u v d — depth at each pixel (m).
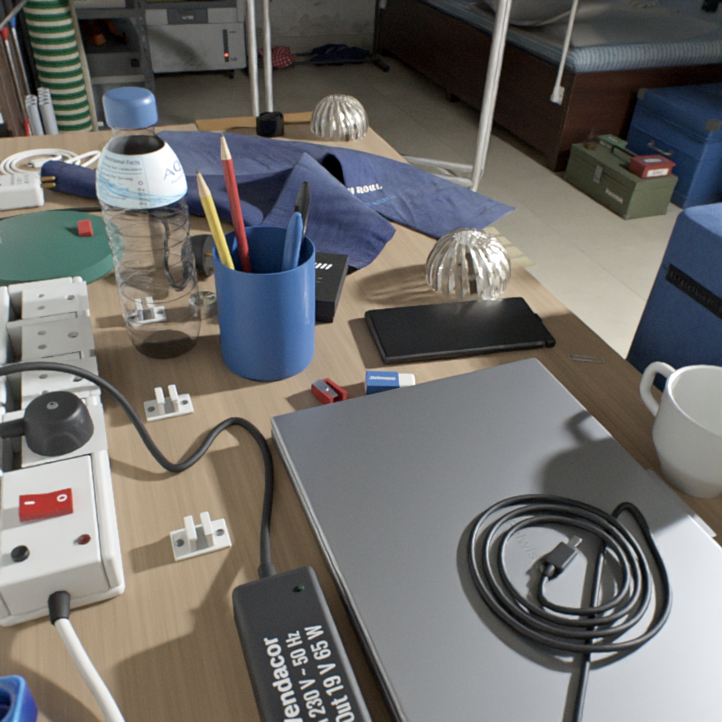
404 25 3.952
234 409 0.527
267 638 0.347
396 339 0.594
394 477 0.449
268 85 2.243
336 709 0.321
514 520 0.424
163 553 0.420
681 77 2.864
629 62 2.791
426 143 3.129
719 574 0.400
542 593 0.379
